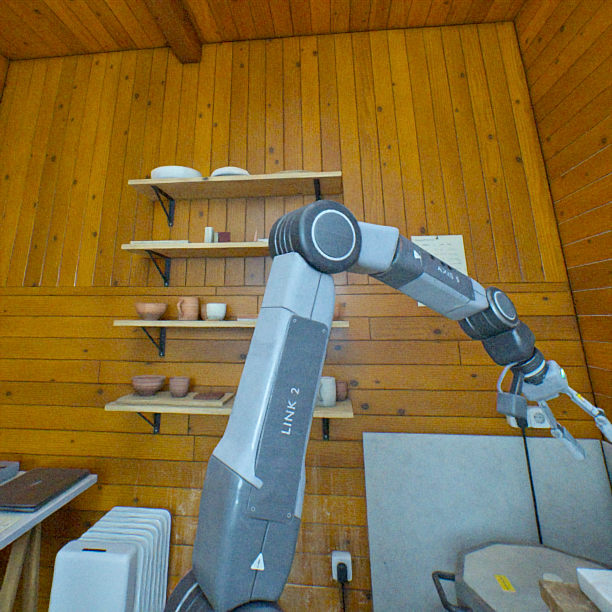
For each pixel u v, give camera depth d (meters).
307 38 2.250
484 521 1.509
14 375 1.892
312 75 2.177
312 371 0.410
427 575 1.482
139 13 2.084
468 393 1.655
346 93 2.122
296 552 1.568
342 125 2.071
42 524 1.695
